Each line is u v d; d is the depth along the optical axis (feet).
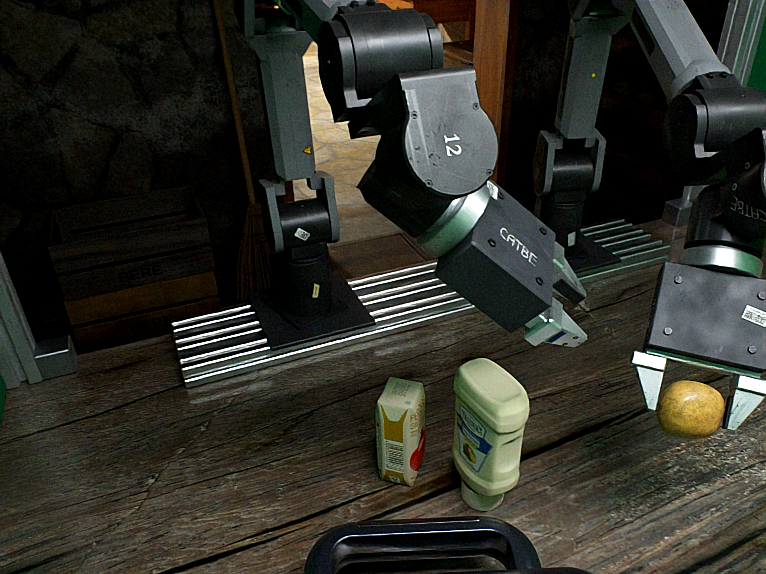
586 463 2.130
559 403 2.385
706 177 1.758
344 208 10.147
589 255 3.086
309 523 1.947
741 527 1.902
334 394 2.456
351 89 1.316
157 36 6.898
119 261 7.347
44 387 2.529
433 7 13.894
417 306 2.796
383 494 2.036
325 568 1.577
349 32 1.288
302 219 2.469
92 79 6.848
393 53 1.311
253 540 1.899
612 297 3.008
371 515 1.968
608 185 8.982
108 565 1.837
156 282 6.957
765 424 2.268
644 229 3.613
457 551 1.708
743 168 1.558
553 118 9.413
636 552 1.837
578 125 2.759
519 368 2.568
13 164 6.952
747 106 1.683
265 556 1.852
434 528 1.671
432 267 3.090
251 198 7.450
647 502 1.987
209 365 2.491
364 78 1.311
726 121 1.678
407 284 2.958
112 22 6.667
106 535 1.926
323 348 2.672
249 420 2.342
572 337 1.466
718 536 1.877
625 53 7.909
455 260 1.362
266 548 1.875
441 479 2.084
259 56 2.204
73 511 2.005
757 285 1.626
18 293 7.660
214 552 1.867
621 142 9.339
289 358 2.627
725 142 1.704
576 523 1.926
